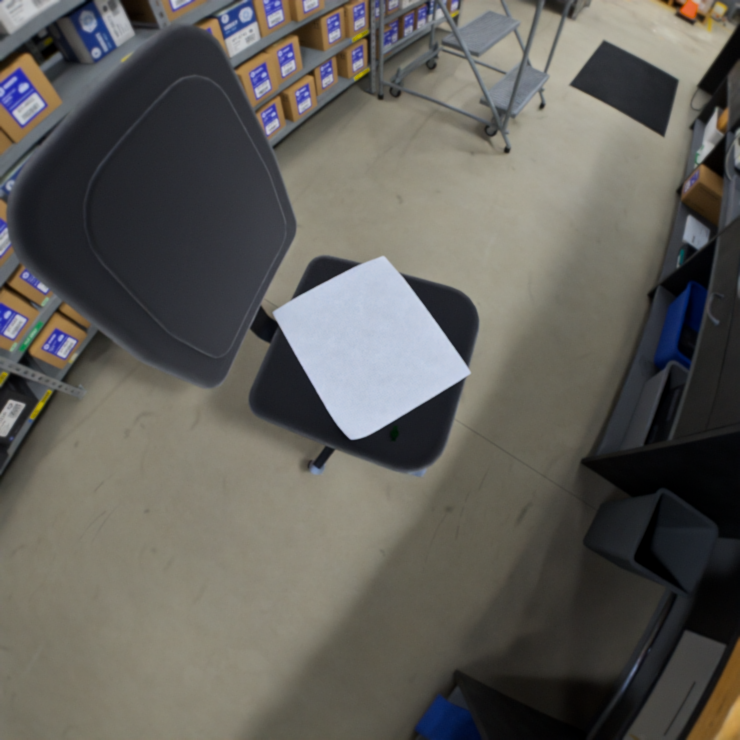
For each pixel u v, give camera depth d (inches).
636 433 45.50
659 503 39.66
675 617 40.29
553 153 70.61
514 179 67.85
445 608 46.52
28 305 39.42
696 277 49.99
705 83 82.53
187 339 22.45
